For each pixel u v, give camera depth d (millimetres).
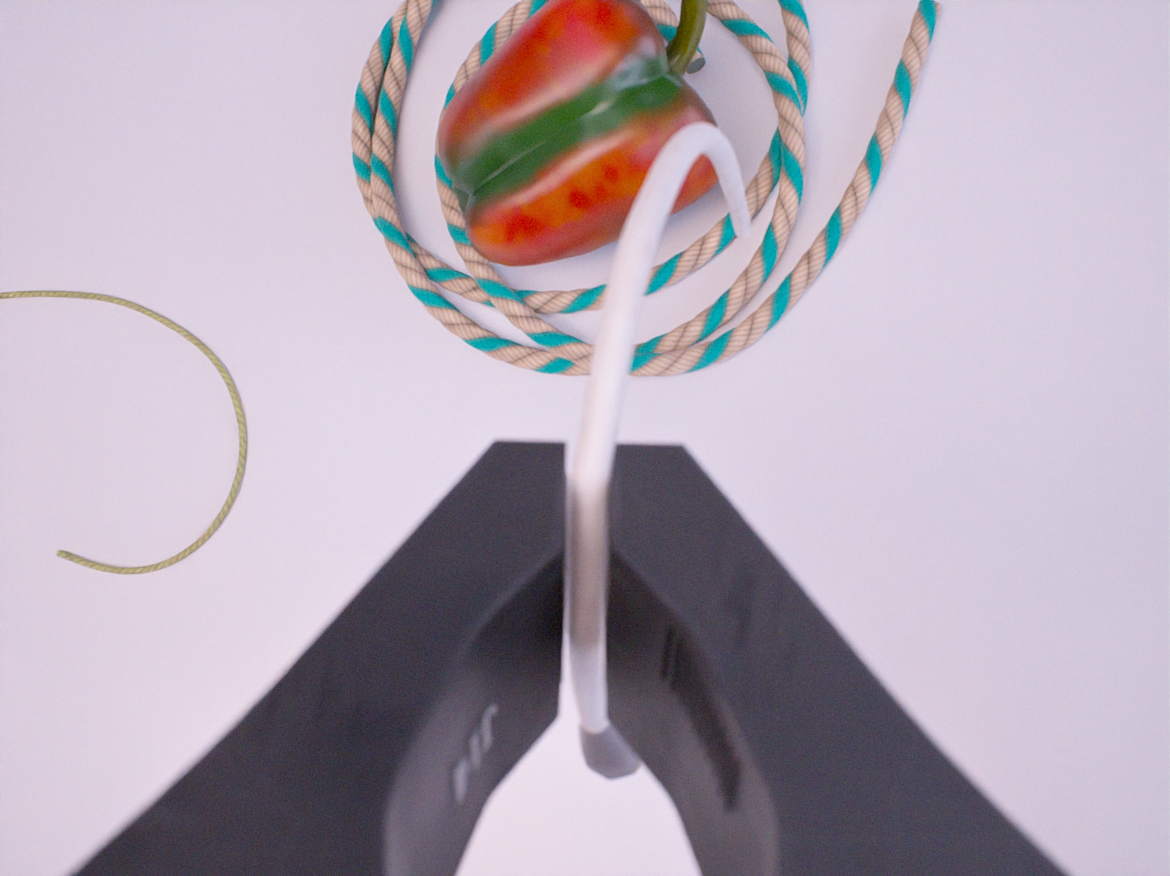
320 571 340
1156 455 290
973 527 297
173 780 71
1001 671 289
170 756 340
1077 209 306
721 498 103
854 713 78
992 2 323
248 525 348
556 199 280
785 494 311
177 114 383
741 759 77
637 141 273
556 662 103
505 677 94
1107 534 289
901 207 318
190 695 342
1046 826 280
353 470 343
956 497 300
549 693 104
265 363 357
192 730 340
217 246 370
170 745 341
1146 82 308
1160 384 293
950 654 293
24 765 351
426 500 336
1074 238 305
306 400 351
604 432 105
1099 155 307
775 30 337
